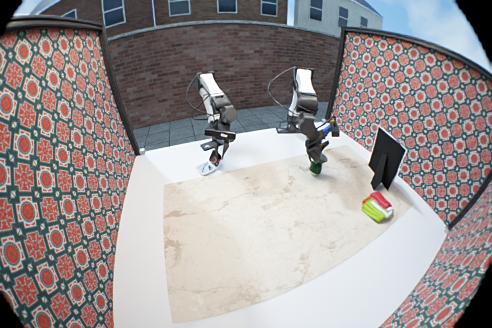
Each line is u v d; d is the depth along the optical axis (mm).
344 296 340
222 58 3010
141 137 2932
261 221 563
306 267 426
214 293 378
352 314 292
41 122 224
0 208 91
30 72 162
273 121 3302
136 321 289
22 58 123
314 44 3321
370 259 411
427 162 526
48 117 248
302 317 315
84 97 415
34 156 200
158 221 560
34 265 131
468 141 291
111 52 2186
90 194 403
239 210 602
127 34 2097
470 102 241
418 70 455
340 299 335
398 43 496
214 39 2726
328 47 3452
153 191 676
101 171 494
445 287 133
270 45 3105
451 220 383
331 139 1001
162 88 2979
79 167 370
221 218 575
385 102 703
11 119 130
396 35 473
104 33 469
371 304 298
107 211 478
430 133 488
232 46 2915
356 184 681
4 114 109
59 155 288
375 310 280
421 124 527
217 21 2497
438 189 471
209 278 411
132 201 628
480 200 208
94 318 214
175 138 2837
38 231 174
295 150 902
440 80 362
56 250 207
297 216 572
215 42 2769
